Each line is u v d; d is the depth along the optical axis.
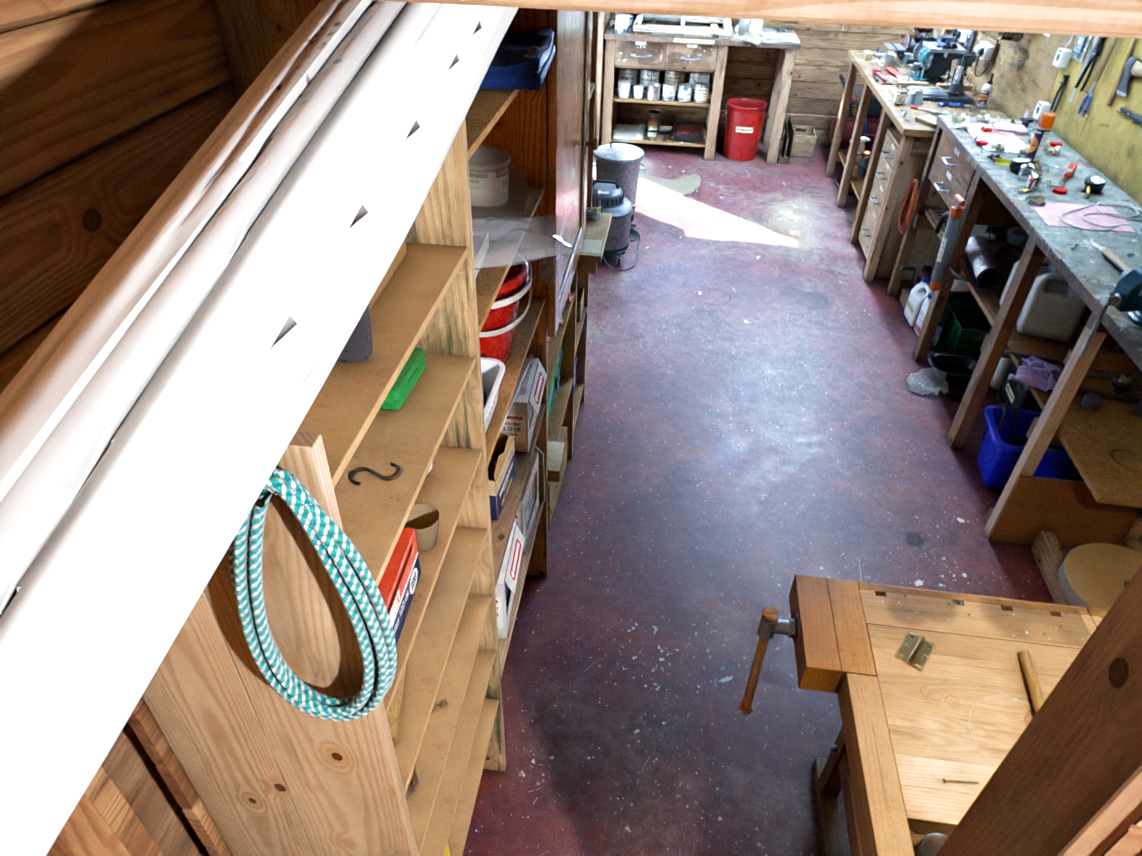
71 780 0.314
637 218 5.175
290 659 0.878
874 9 0.317
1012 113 4.103
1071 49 3.547
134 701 0.352
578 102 2.113
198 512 0.361
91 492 0.319
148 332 0.351
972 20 0.315
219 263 0.383
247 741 1.012
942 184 3.696
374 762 1.001
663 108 6.491
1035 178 2.963
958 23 0.316
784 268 4.617
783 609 2.561
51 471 0.306
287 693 0.845
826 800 2.003
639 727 2.208
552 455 2.455
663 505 2.948
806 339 3.961
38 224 0.746
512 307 1.610
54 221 0.765
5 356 0.727
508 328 1.604
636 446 3.230
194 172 0.430
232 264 0.406
